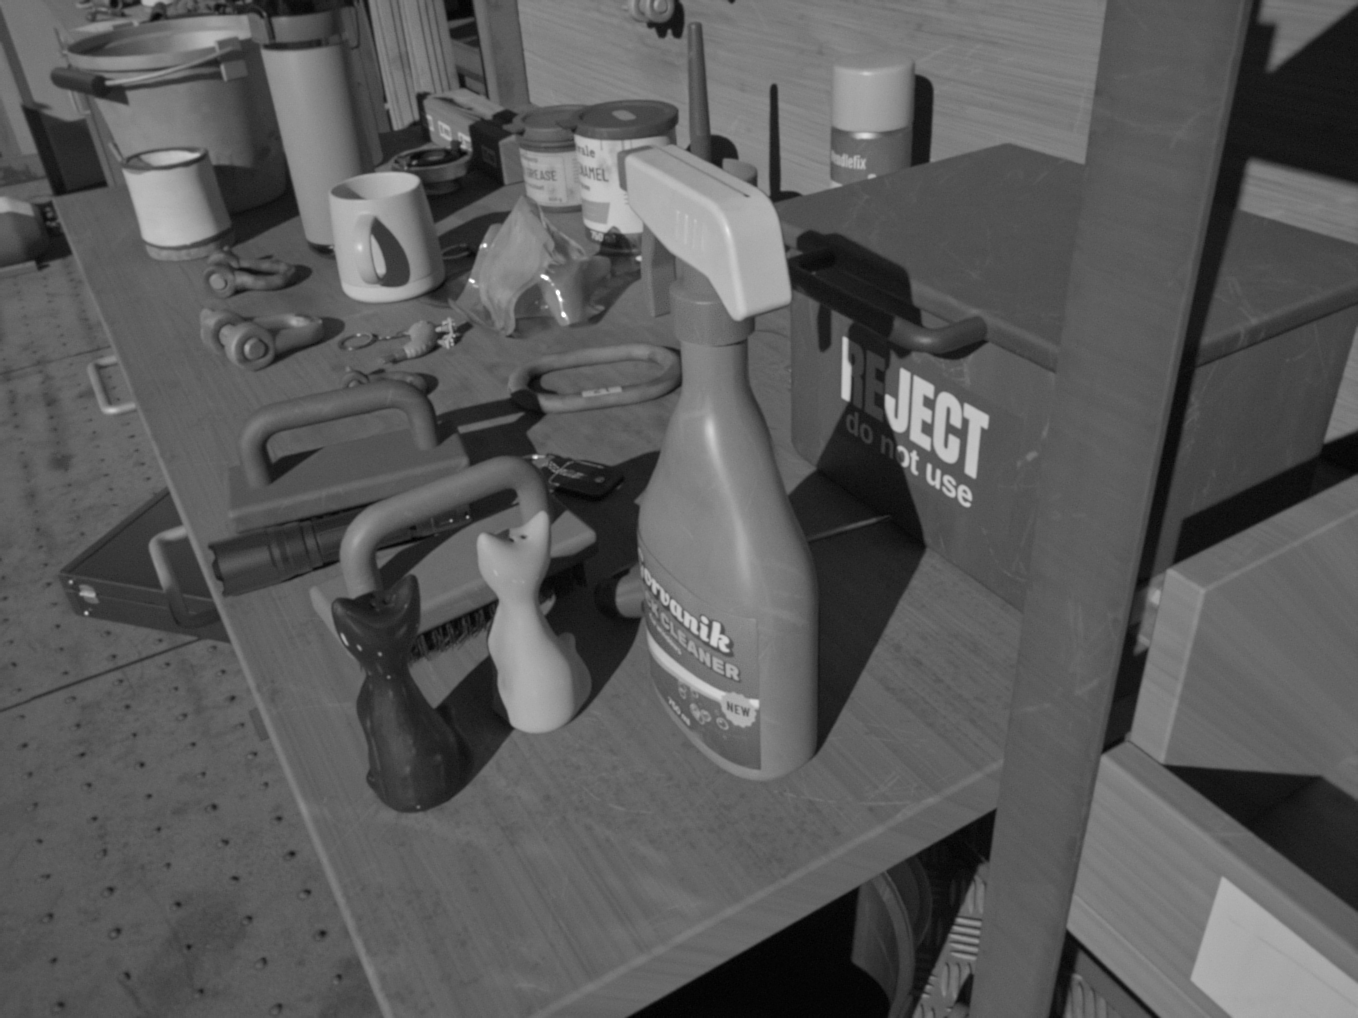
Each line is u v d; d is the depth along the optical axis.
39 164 4.604
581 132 1.054
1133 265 0.313
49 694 1.934
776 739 0.506
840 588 0.644
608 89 1.414
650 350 0.893
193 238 1.157
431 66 1.587
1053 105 0.823
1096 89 0.305
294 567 0.670
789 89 1.091
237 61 1.195
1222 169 0.723
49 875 1.606
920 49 0.921
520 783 0.535
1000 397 0.568
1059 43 0.800
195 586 1.997
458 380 0.897
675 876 0.485
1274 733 0.436
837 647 0.602
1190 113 0.283
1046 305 0.548
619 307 0.999
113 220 1.296
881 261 0.607
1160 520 0.569
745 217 0.399
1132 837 0.400
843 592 0.641
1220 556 0.369
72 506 2.449
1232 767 0.430
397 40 1.678
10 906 1.565
